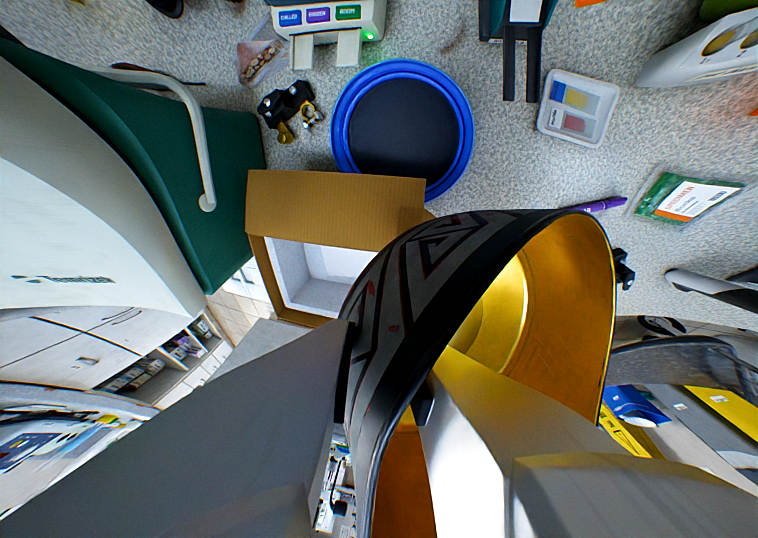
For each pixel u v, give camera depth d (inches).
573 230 3.38
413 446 3.46
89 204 4.41
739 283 11.54
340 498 141.96
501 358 5.65
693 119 8.01
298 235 8.26
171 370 69.12
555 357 4.52
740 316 12.71
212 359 77.89
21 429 49.53
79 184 4.30
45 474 61.73
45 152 4.07
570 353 4.20
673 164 8.84
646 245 11.01
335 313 11.46
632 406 65.87
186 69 9.52
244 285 15.97
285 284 11.15
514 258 5.63
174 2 8.22
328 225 8.12
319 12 6.13
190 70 9.52
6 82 3.95
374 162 10.90
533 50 6.41
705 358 45.02
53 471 62.44
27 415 52.53
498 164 10.35
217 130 7.64
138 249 5.06
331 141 9.55
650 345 46.12
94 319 49.38
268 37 8.54
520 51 7.88
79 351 48.80
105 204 4.54
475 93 9.06
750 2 5.95
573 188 10.27
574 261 4.07
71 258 5.29
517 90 8.70
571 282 4.40
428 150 10.32
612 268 3.22
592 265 3.67
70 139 4.24
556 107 8.63
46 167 4.09
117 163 4.70
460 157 10.10
